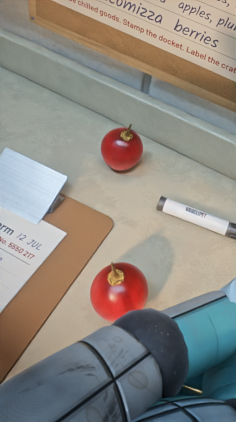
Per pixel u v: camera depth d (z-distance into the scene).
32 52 0.607
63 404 0.087
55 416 0.084
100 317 0.395
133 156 0.504
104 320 0.393
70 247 0.440
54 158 0.534
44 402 0.086
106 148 0.501
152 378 0.104
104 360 0.100
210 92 0.510
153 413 0.096
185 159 0.577
